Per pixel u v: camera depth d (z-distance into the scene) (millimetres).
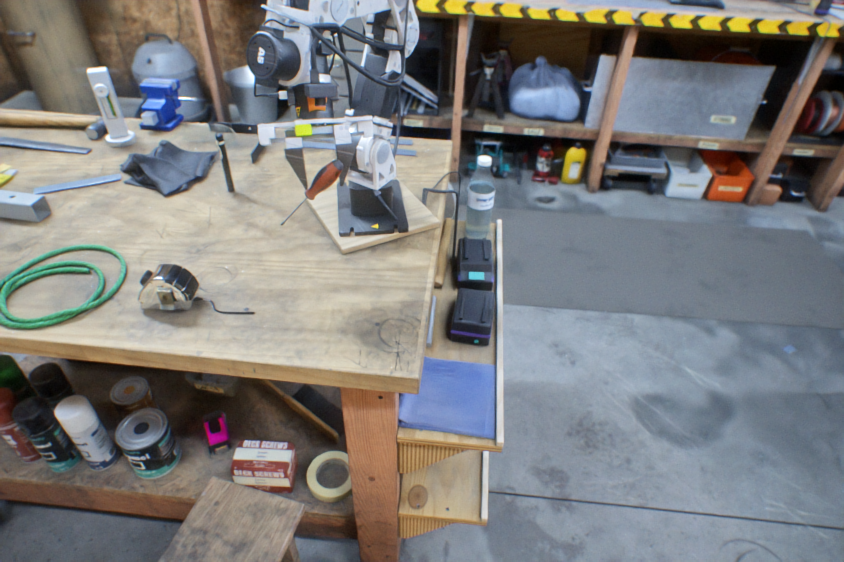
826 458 1597
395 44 852
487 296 1096
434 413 940
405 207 1059
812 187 2734
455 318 1052
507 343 1917
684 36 2932
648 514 1447
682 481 1525
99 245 943
